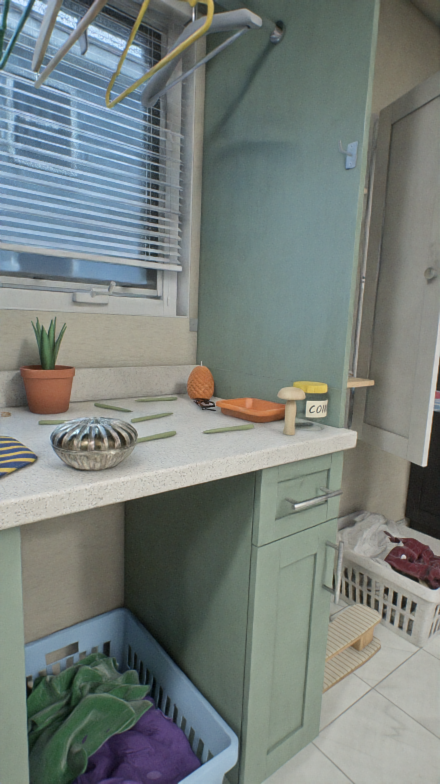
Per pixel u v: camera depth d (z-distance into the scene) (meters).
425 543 1.904
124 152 1.265
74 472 0.648
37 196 1.142
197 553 1.045
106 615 1.310
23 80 1.083
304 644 1.037
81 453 0.621
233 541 0.931
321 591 1.033
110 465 0.660
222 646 0.989
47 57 1.062
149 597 1.261
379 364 1.569
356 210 0.930
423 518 2.388
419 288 1.383
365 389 1.634
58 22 1.110
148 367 1.313
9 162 1.090
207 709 1.005
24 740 0.628
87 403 1.180
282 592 0.955
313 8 0.982
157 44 1.276
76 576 1.290
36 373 0.993
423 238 1.365
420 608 1.553
